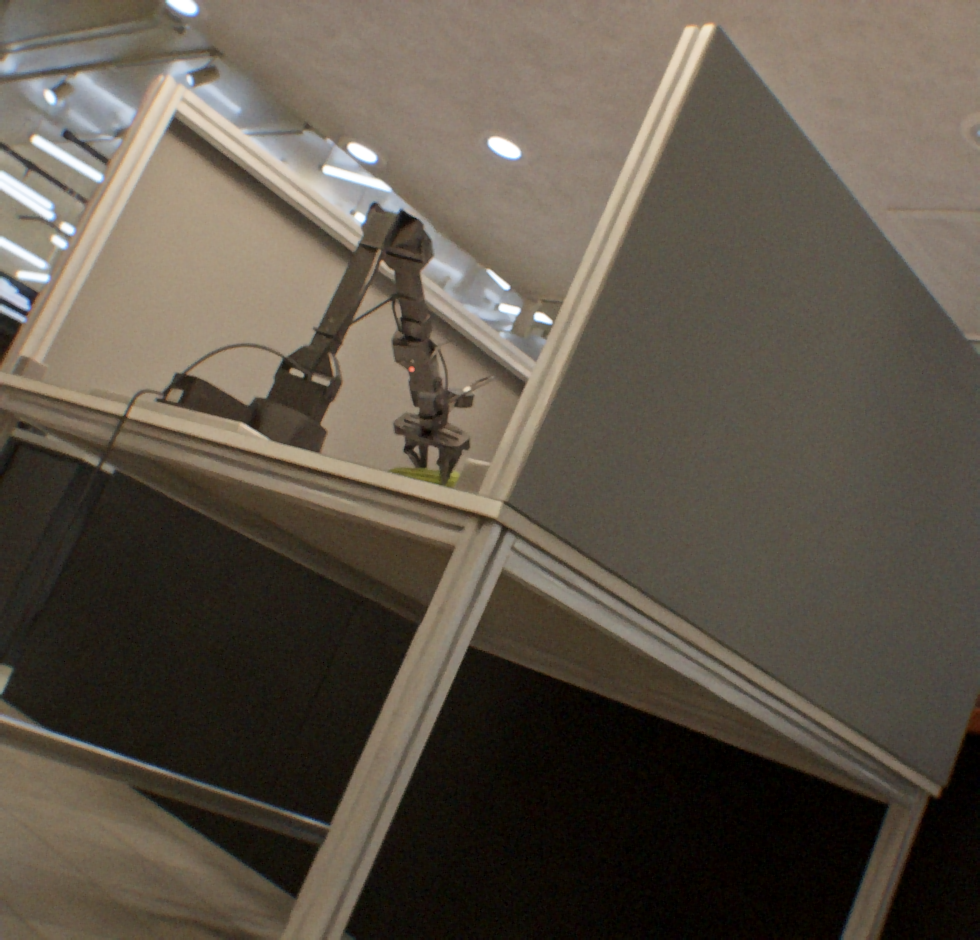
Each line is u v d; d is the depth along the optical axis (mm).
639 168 1466
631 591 1526
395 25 4009
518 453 1379
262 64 4697
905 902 2275
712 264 1529
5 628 5452
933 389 1917
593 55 3687
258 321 2560
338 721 3339
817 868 2398
